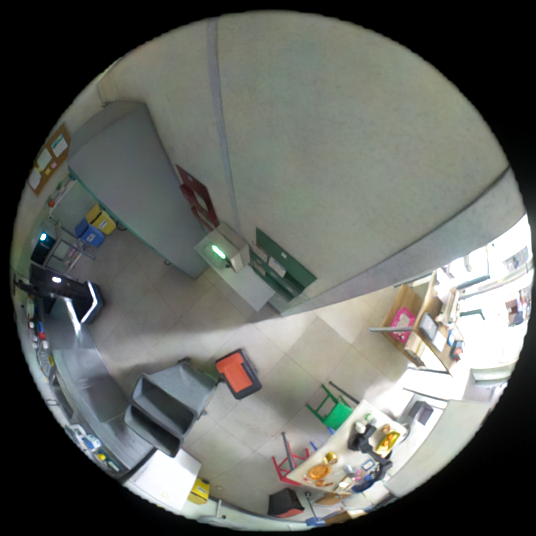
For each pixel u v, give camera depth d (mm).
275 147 285
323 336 1896
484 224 106
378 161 180
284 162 302
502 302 2369
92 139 335
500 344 1185
